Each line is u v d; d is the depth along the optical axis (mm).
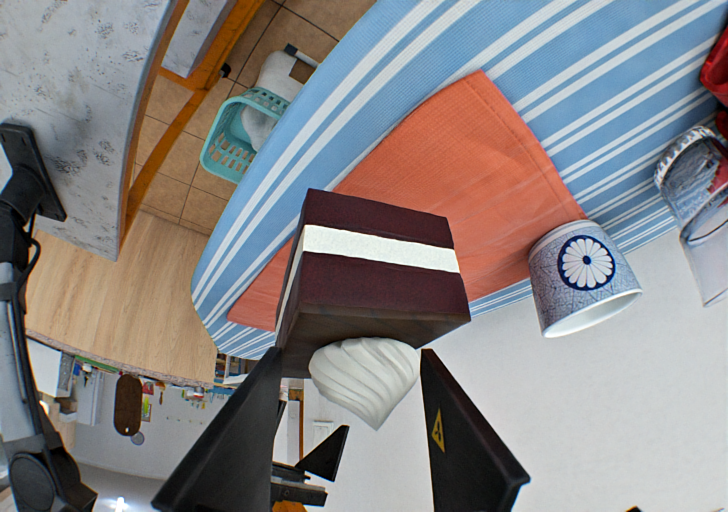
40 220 277
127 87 161
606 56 74
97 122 179
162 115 900
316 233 79
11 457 70
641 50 65
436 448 77
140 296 1222
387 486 388
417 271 86
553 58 82
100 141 198
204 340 1385
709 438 99
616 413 200
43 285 829
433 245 94
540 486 227
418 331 86
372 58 89
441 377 82
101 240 345
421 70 93
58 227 301
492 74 93
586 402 233
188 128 981
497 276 246
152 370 1122
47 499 75
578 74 85
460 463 58
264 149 133
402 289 80
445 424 72
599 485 176
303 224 82
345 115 111
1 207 144
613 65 76
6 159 160
